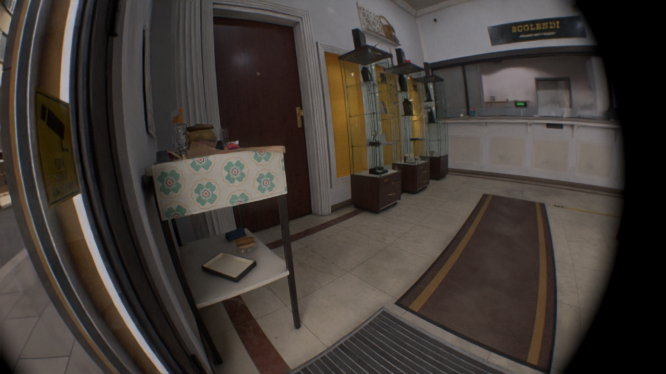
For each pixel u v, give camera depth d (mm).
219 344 733
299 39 1850
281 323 855
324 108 2020
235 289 654
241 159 588
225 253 865
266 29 1733
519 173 2154
